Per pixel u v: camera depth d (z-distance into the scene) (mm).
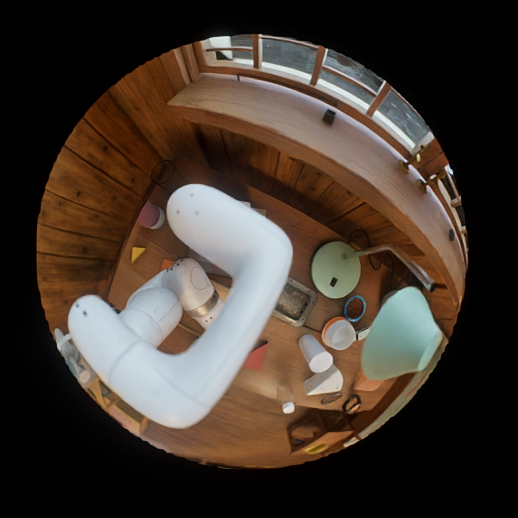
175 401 107
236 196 515
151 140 734
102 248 811
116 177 690
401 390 679
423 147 156
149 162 870
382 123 211
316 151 256
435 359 655
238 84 266
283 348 486
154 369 123
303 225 507
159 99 368
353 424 853
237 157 601
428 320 113
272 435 1129
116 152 595
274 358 484
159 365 130
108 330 124
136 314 233
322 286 475
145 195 989
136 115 494
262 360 472
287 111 258
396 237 488
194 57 186
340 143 253
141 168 836
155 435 1110
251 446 1113
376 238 594
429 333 97
